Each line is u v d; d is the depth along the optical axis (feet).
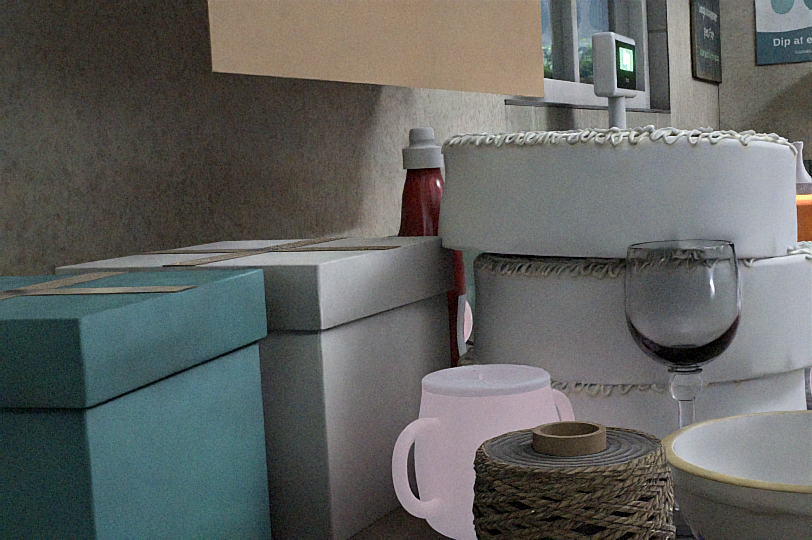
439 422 2.138
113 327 1.620
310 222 3.864
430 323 2.575
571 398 2.396
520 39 4.114
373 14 2.959
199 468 1.874
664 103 10.054
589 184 2.313
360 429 2.291
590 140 2.311
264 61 2.445
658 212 2.296
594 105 7.510
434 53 3.345
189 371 1.851
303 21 2.609
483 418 2.106
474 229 2.458
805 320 2.457
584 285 2.386
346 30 2.812
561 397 2.332
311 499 2.203
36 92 2.644
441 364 2.623
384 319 2.384
